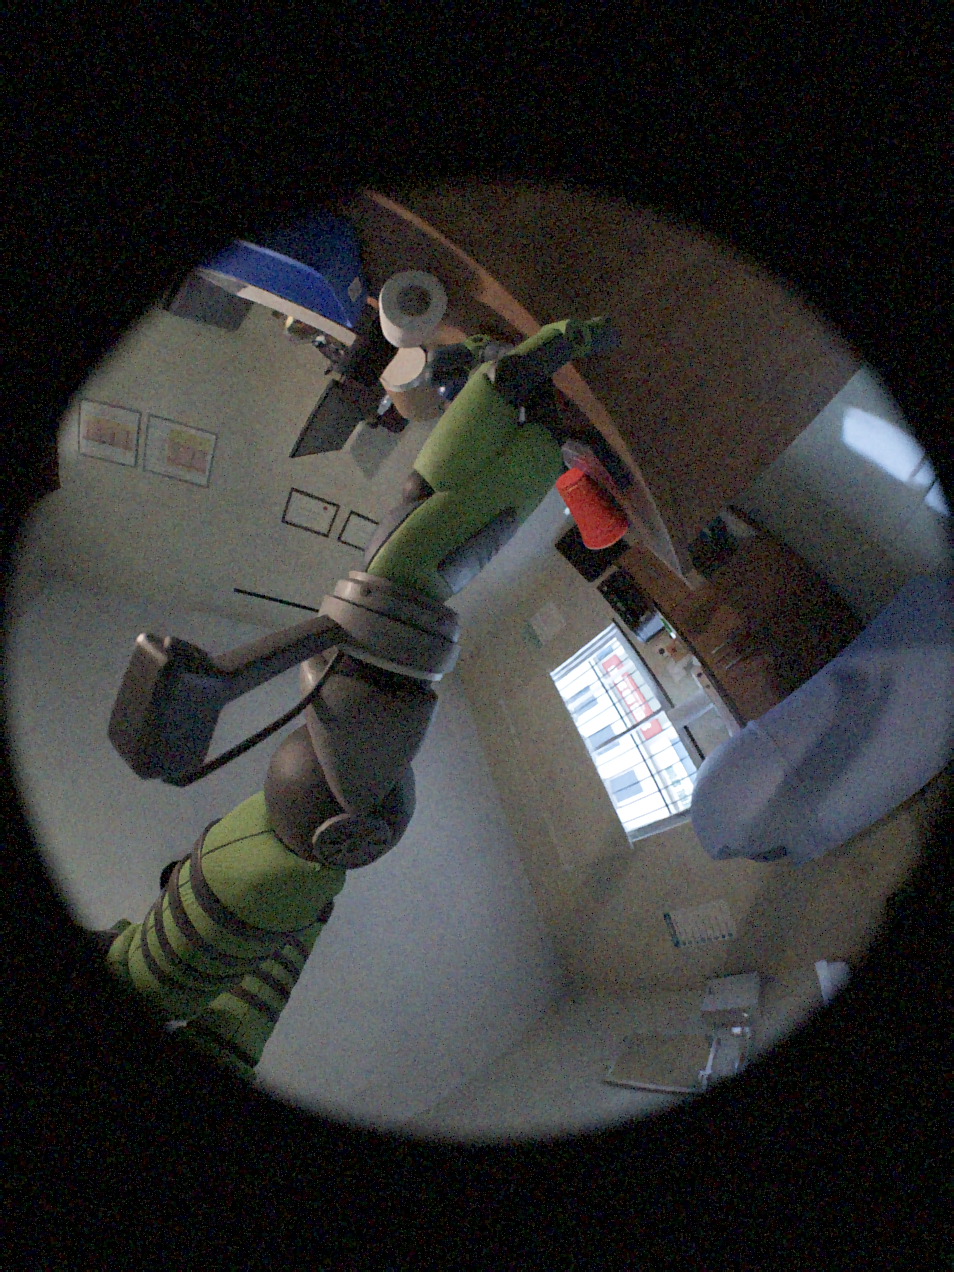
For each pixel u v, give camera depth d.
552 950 1.456
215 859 0.069
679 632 1.092
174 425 0.542
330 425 0.710
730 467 0.203
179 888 0.059
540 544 2.038
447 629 0.102
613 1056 0.464
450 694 2.761
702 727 1.258
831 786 0.276
